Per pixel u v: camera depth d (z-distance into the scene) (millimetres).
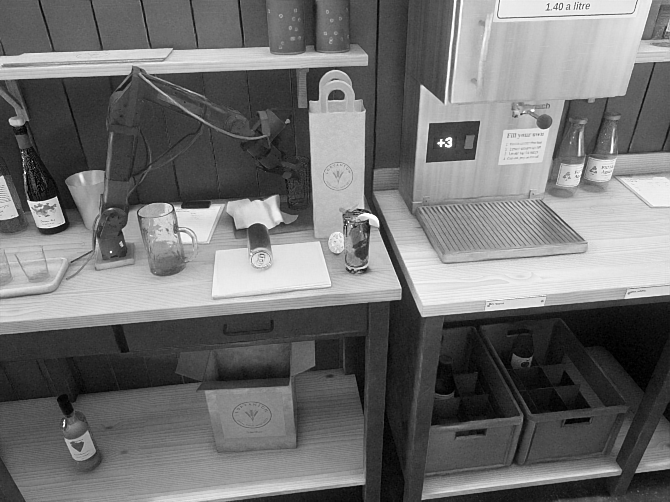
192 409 1840
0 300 1144
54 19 1277
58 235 1397
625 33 1039
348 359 1934
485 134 1368
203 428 1767
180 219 1457
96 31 1303
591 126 1613
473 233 1367
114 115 1092
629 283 1166
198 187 1557
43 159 1455
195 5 1299
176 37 1332
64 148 1446
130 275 1223
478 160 1406
